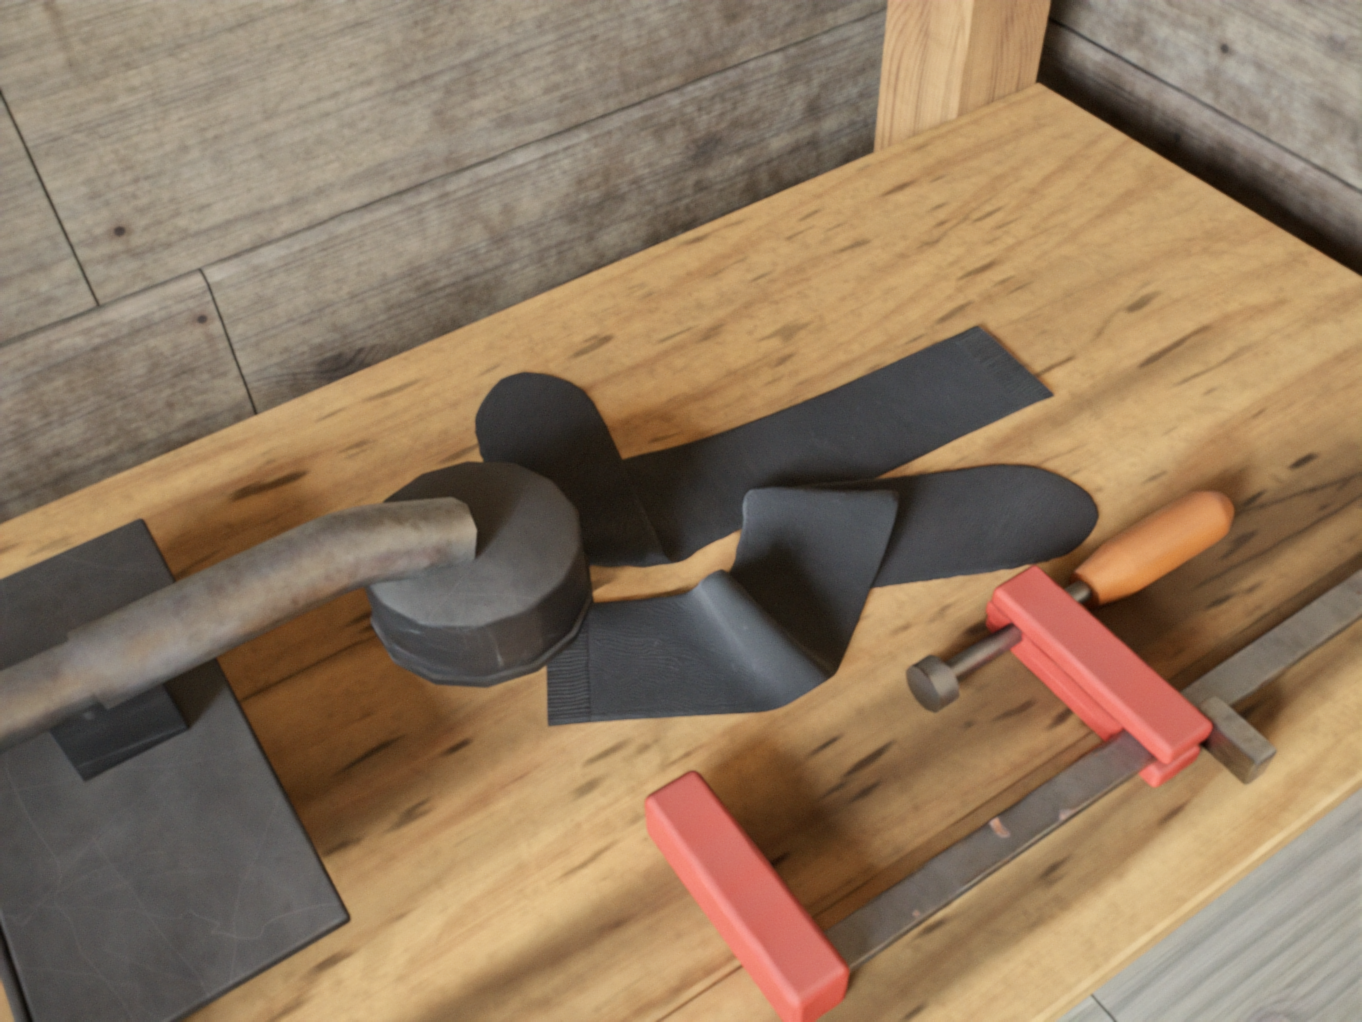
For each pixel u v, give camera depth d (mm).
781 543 595
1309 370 673
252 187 754
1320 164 797
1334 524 604
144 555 549
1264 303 709
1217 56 826
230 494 639
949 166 803
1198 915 712
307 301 824
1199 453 637
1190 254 739
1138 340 693
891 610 580
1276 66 793
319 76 734
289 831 461
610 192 908
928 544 600
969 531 605
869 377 677
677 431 658
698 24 859
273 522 626
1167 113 879
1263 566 589
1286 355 681
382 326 869
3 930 441
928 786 521
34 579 542
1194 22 829
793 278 736
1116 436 646
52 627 525
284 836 460
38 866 455
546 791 525
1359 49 744
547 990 471
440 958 481
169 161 716
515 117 824
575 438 653
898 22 846
